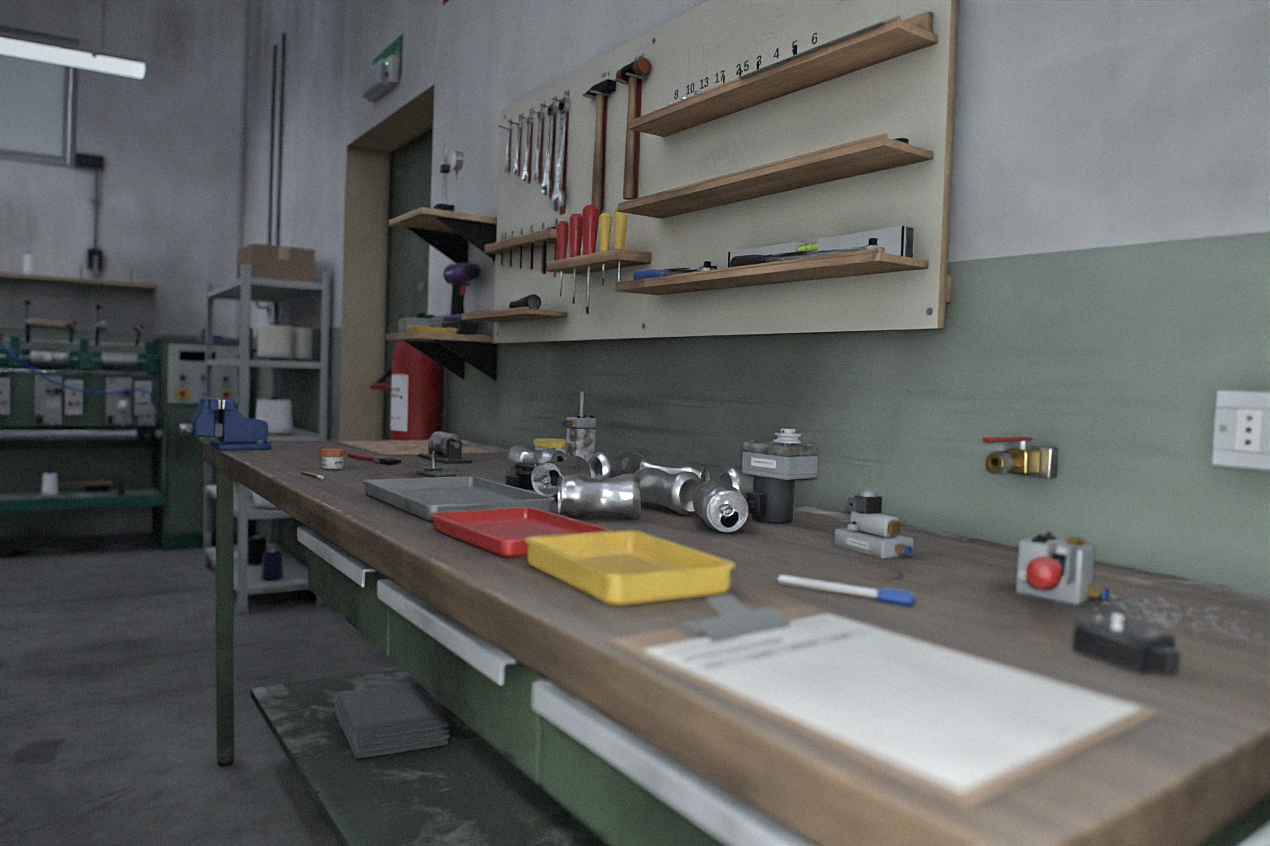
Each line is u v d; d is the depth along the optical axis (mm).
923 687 599
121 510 5548
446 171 2611
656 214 1781
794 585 910
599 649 675
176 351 5061
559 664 723
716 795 569
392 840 1670
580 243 1992
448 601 919
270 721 2218
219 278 5791
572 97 2131
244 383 3797
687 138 1752
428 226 2579
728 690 583
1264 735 537
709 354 1744
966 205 1256
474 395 2681
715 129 1679
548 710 747
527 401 2391
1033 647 712
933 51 1265
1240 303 960
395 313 3895
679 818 637
